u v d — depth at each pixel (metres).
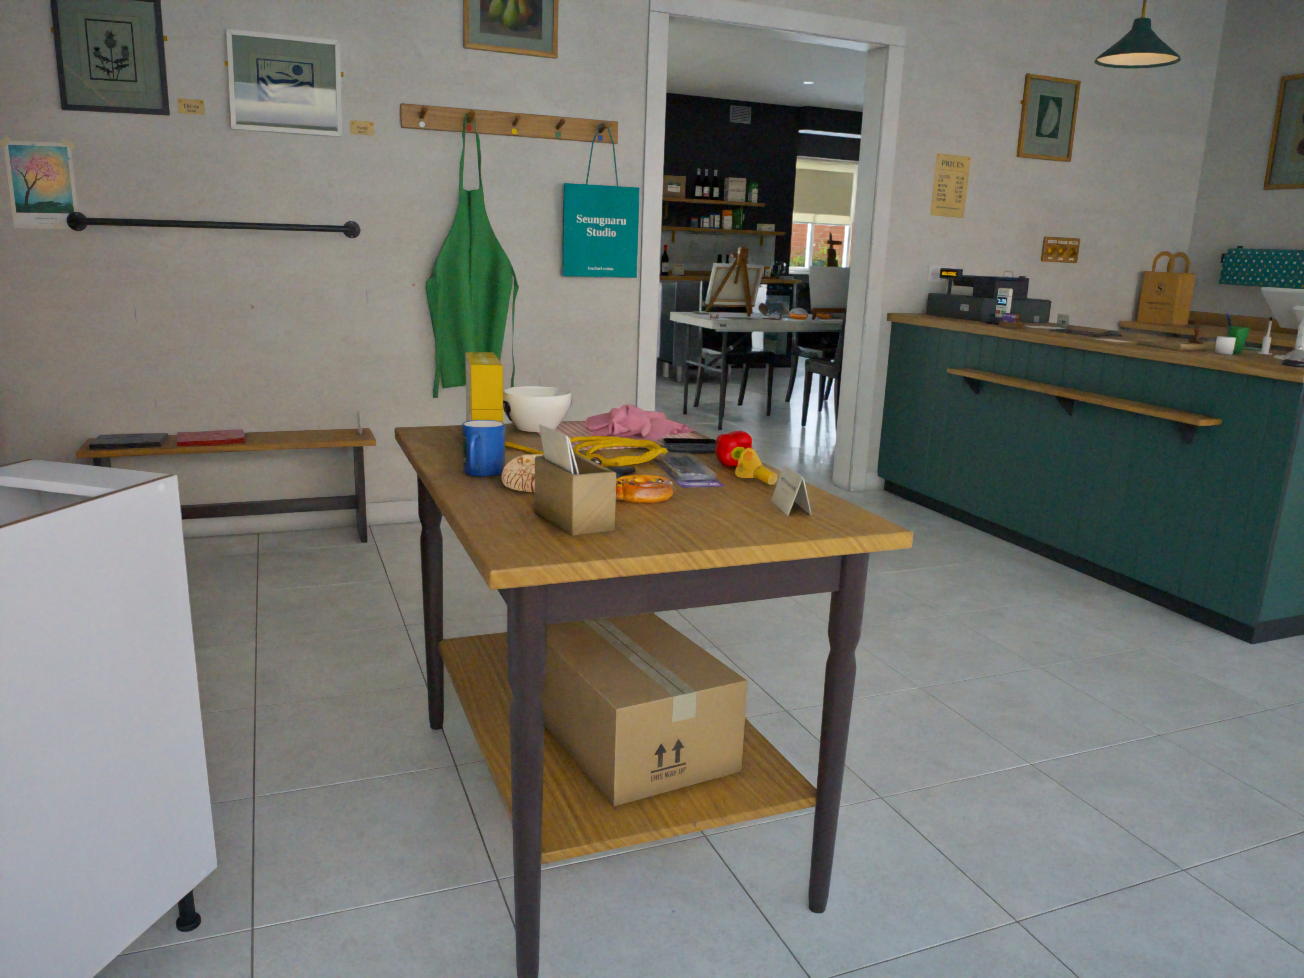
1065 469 3.762
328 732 2.339
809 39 4.307
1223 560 3.137
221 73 3.417
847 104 9.667
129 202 3.411
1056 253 5.033
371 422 3.938
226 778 2.120
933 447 4.521
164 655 1.493
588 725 1.725
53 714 1.292
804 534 1.506
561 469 1.465
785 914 1.756
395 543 3.811
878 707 2.583
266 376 3.739
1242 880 1.890
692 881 1.840
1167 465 3.319
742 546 1.433
